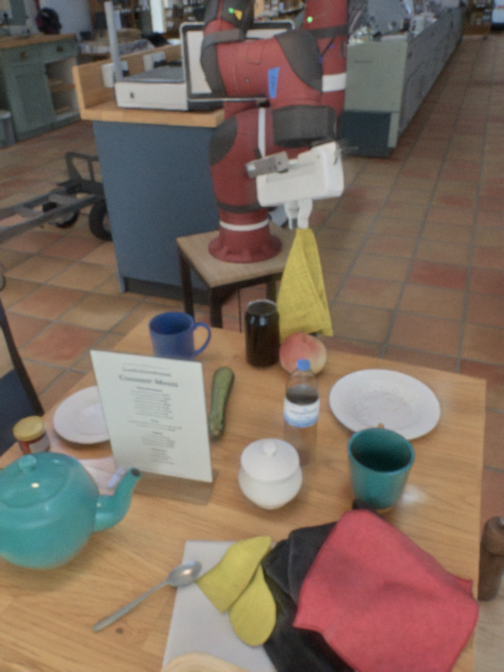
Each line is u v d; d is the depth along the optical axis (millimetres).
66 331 2559
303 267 989
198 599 647
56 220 3142
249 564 667
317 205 3866
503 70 8770
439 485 785
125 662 593
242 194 1399
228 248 1493
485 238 3311
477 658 858
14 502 628
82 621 633
